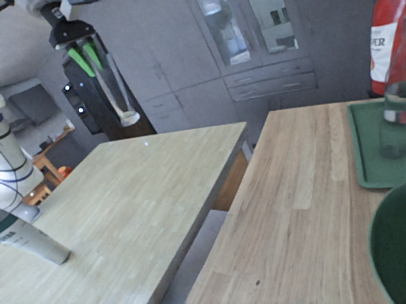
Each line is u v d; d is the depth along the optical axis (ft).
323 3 3.319
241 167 6.583
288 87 4.954
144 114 8.079
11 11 5.776
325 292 0.843
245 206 1.575
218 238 1.432
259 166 1.878
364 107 1.791
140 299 1.204
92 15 5.761
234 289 1.061
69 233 2.261
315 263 0.981
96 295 1.352
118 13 5.363
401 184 0.721
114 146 4.289
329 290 0.842
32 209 3.168
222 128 2.776
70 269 1.708
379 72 2.042
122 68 6.924
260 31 4.311
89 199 2.792
